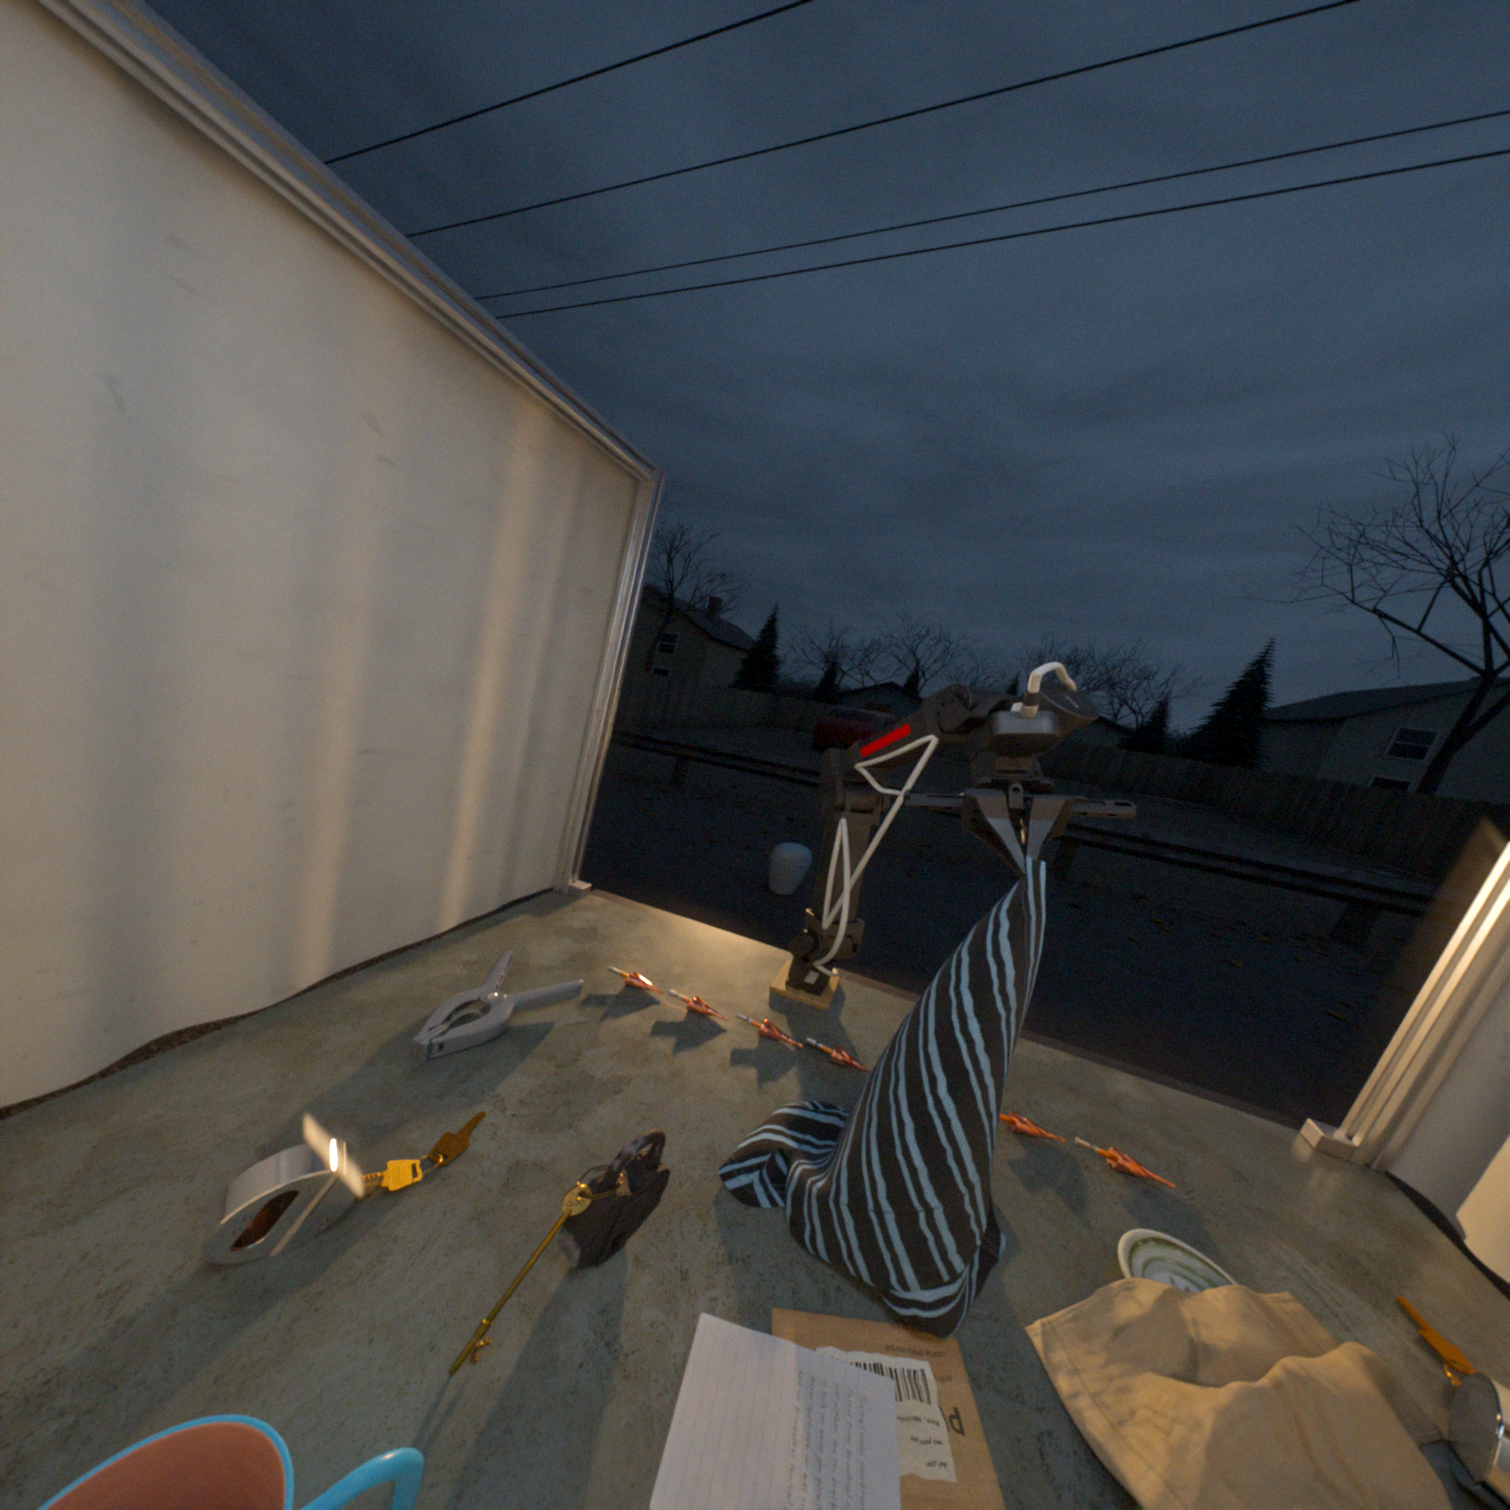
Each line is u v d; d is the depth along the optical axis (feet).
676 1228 1.248
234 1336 0.940
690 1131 1.526
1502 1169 1.551
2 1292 0.950
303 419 1.374
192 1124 1.313
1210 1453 0.937
